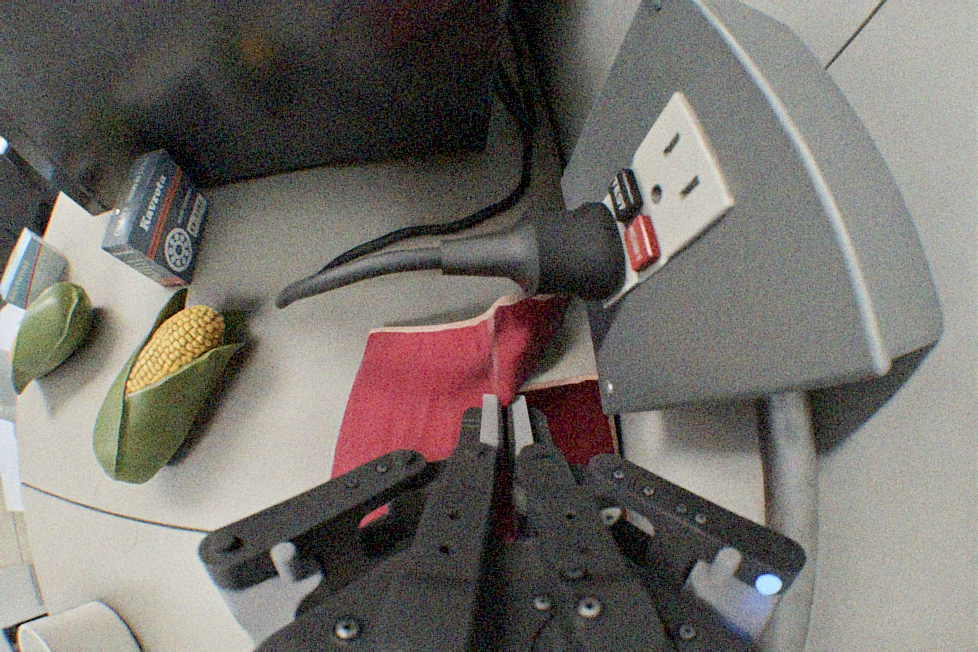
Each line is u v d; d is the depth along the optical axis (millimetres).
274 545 56
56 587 123
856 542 62
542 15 283
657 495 76
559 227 104
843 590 61
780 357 53
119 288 214
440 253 106
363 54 160
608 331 125
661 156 79
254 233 239
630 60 85
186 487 187
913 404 51
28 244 152
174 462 190
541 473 86
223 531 55
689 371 80
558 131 306
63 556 139
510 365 129
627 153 98
